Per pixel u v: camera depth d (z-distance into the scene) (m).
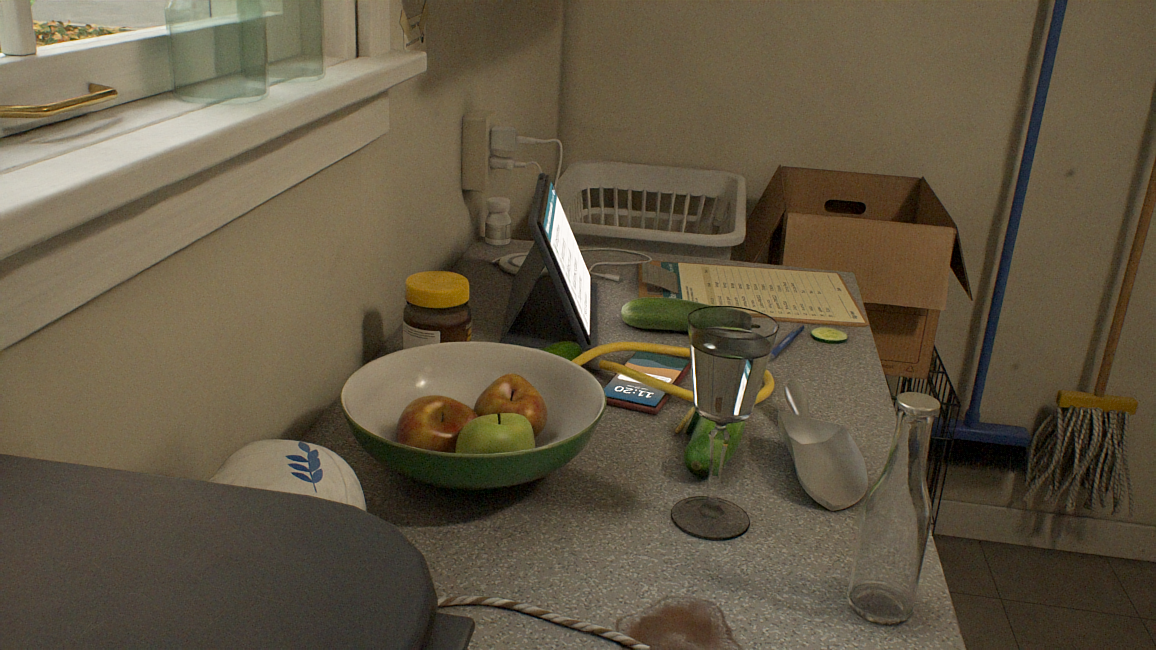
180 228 0.750
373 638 0.329
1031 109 2.256
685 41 2.325
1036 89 2.179
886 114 2.310
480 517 0.932
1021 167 2.233
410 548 0.377
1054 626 2.311
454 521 0.924
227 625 0.331
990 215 2.350
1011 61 2.228
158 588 0.347
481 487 0.896
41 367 0.632
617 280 1.559
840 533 0.938
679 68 2.348
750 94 2.343
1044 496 2.571
